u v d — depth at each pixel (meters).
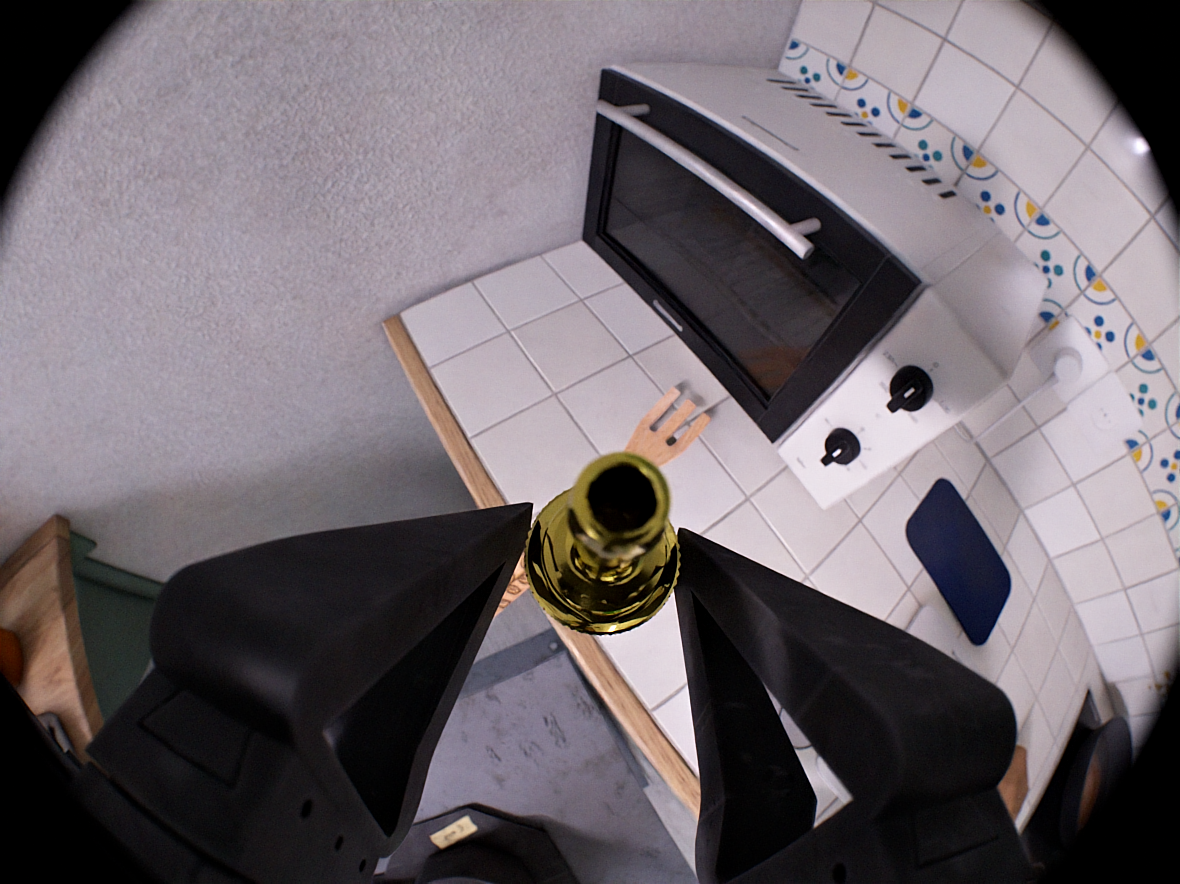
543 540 0.081
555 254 0.549
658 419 0.447
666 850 0.341
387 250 0.414
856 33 0.328
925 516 0.422
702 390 0.470
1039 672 0.335
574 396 0.450
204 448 0.433
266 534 0.658
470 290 0.506
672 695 0.329
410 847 0.312
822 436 0.357
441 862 0.288
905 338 0.244
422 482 0.876
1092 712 0.292
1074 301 0.283
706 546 0.085
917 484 0.444
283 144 0.255
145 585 0.491
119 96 0.126
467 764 0.372
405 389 0.618
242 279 0.324
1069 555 0.376
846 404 0.318
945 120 0.314
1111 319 0.245
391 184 0.354
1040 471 0.399
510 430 0.426
